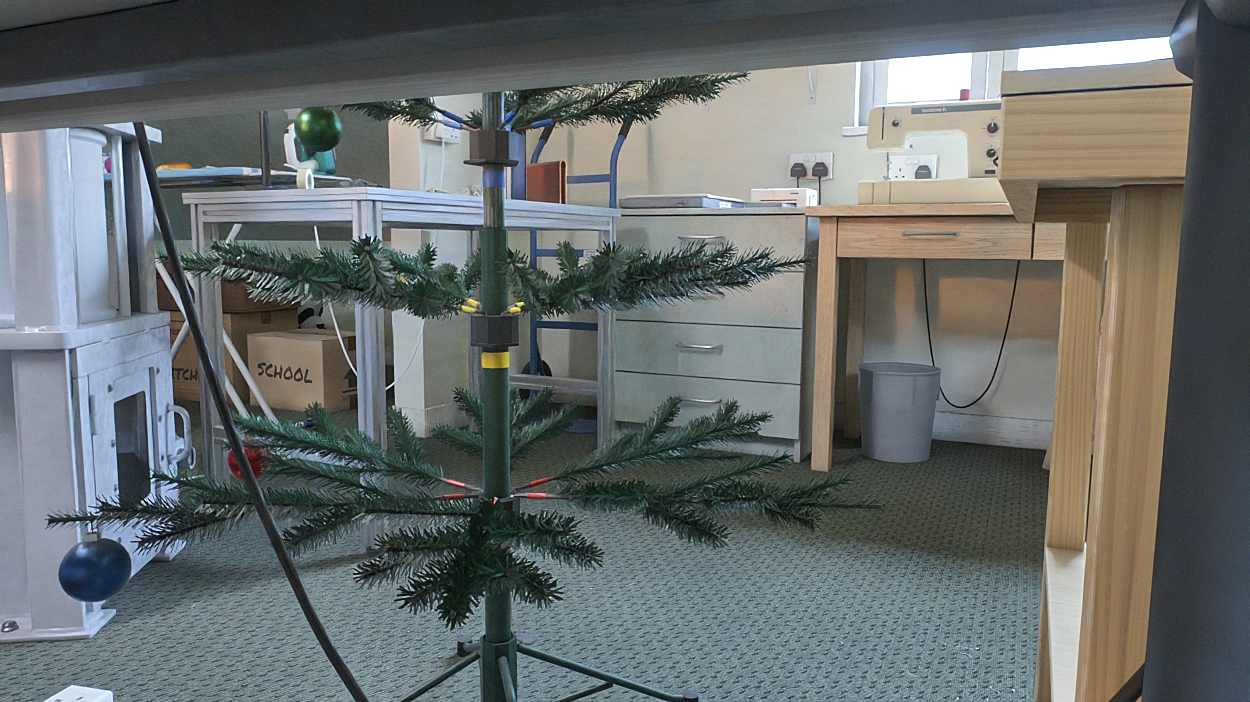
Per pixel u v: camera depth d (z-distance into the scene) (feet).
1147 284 1.485
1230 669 0.568
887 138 7.852
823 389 7.844
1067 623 2.939
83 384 4.427
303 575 5.338
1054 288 8.665
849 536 6.144
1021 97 1.455
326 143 3.569
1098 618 1.572
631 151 10.492
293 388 10.527
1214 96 0.552
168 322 5.606
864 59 0.995
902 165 9.054
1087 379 3.565
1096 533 1.560
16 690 3.930
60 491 4.388
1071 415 3.604
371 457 3.708
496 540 2.549
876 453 8.361
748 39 0.983
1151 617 0.617
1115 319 1.512
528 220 6.993
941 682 4.082
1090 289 3.527
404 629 4.602
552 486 7.362
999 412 9.004
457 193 8.230
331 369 10.383
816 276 8.425
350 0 0.947
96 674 4.086
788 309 8.061
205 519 2.740
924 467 8.095
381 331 5.539
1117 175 1.407
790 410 8.152
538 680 4.075
